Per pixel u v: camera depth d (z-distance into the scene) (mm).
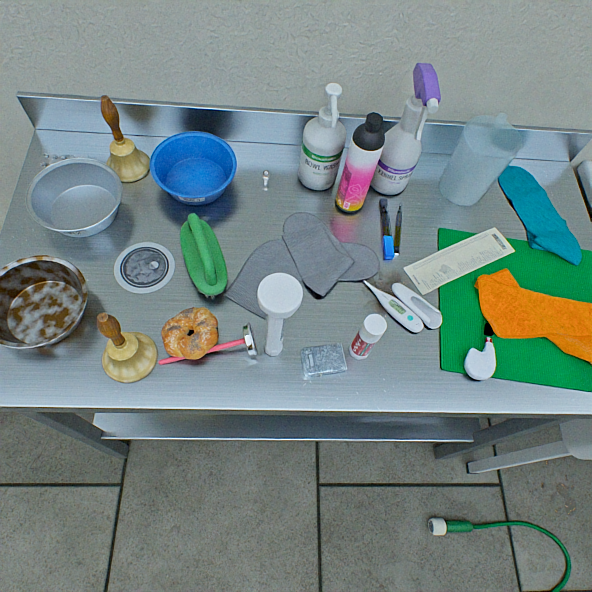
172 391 704
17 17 717
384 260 841
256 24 728
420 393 736
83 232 781
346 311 789
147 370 707
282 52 772
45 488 1393
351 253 838
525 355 777
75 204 833
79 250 796
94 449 1452
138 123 893
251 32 740
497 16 717
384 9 707
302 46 762
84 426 1069
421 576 1376
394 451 1530
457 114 891
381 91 843
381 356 758
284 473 1470
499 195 934
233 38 749
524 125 917
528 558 1423
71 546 1333
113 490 1406
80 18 718
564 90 842
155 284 778
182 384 710
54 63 789
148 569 1324
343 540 1400
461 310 805
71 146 894
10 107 872
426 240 869
